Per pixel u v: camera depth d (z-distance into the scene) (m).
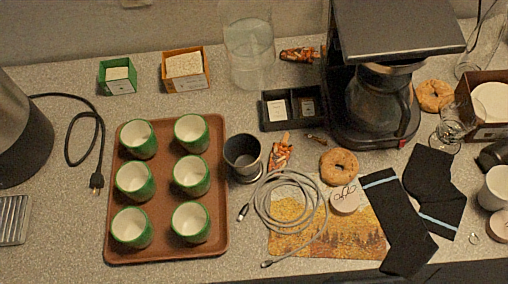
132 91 1.157
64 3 1.082
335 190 0.964
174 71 1.120
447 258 0.904
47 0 1.071
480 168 0.990
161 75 1.184
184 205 0.925
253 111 1.108
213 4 1.116
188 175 1.022
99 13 1.116
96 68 1.213
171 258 0.927
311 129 1.071
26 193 1.049
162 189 1.023
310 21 1.188
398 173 1.000
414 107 1.029
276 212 0.975
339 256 0.920
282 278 0.926
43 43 1.193
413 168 0.988
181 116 1.022
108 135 1.108
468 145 1.019
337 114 1.036
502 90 1.007
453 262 0.903
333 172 0.979
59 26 1.145
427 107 1.052
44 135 1.059
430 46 0.757
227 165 1.043
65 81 1.200
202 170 1.018
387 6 0.807
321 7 1.148
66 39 1.186
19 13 1.100
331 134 1.060
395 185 0.983
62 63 1.231
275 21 1.180
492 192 0.869
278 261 0.928
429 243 0.889
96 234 0.987
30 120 1.005
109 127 1.119
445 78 1.110
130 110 1.138
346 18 0.801
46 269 0.959
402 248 0.900
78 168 1.070
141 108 1.139
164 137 1.089
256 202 0.988
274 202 0.987
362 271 0.919
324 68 1.055
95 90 1.178
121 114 1.135
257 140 0.958
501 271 1.200
